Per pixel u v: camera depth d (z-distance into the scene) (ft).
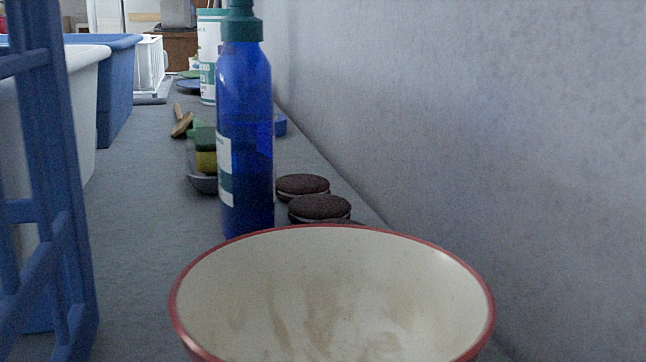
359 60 2.146
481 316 0.757
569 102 0.939
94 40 3.238
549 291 1.025
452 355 0.820
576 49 0.912
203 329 0.833
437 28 1.440
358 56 2.157
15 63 0.653
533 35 1.029
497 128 1.177
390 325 0.961
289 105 3.852
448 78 1.394
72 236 0.906
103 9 18.763
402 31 1.685
